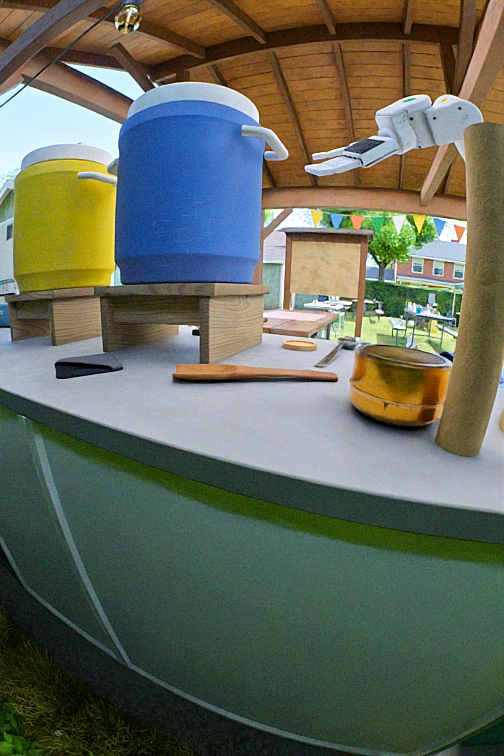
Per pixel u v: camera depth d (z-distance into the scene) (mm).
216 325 479
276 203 3679
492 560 174
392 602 219
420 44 1156
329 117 2372
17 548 603
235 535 262
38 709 432
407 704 257
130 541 336
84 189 572
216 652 358
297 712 356
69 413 291
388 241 11485
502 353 196
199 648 373
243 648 327
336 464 221
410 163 2696
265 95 2229
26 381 379
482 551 174
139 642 466
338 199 3373
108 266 704
